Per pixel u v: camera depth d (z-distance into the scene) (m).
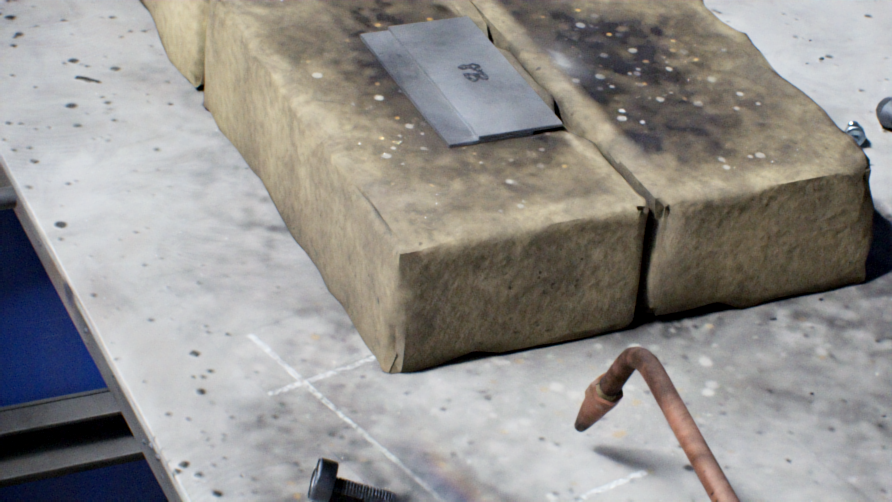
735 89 1.125
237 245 1.092
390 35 1.129
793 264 1.091
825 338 1.079
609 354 1.052
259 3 1.145
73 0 1.262
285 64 1.101
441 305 1.013
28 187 1.113
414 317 1.010
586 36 1.152
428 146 1.055
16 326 1.672
